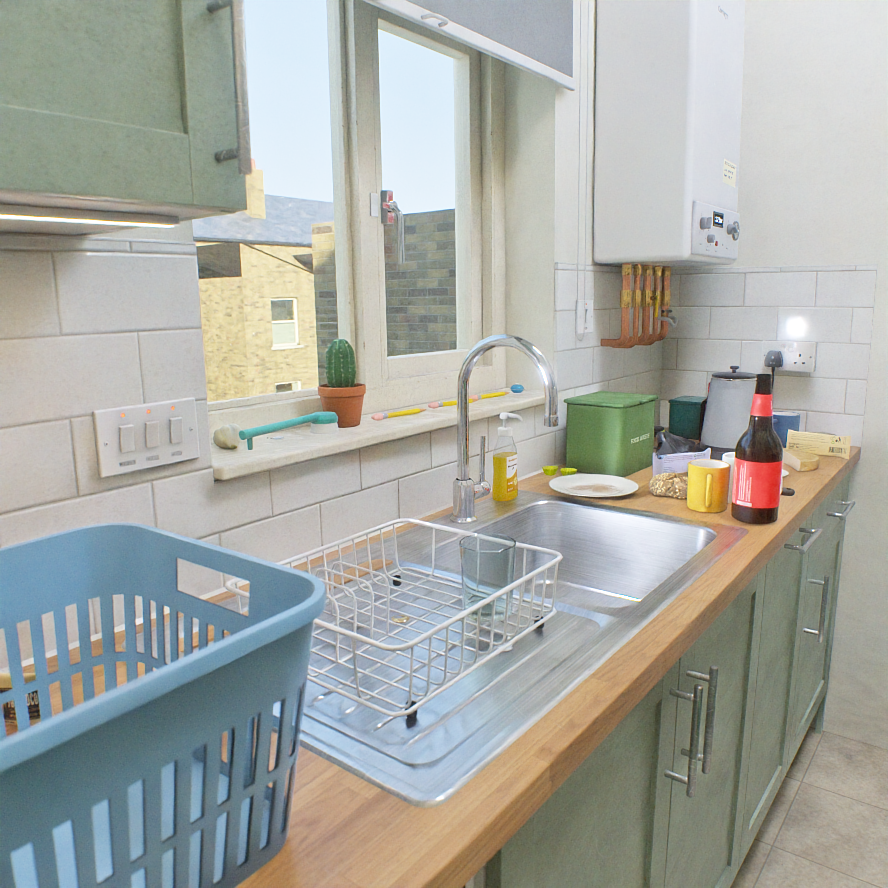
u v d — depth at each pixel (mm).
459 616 780
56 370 865
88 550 712
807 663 1895
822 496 1635
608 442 1726
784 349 2092
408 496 1417
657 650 888
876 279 1957
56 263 850
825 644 2106
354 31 1371
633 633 929
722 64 1828
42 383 853
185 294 991
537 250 1798
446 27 1326
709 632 1108
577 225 1847
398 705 749
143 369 954
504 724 735
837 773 2029
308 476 1206
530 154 1766
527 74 1734
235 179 674
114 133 579
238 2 605
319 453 1194
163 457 981
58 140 545
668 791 1039
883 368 1982
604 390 2051
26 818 379
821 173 1995
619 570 1464
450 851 566
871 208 1935
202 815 491
